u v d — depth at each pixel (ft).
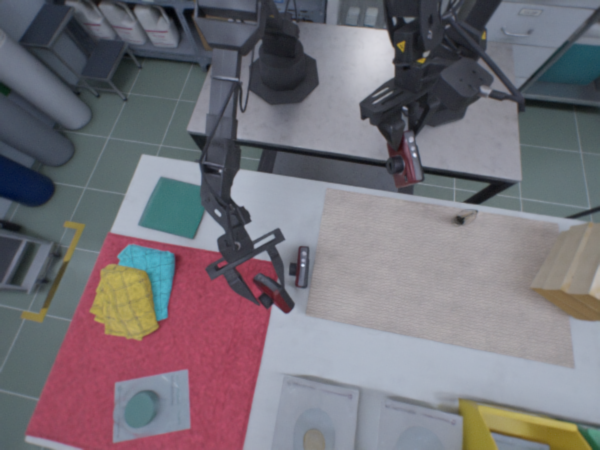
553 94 5.251
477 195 2.560
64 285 5.046
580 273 1.680
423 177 1.449
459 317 1.900
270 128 2.353
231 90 1.281
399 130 1.301
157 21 5.721
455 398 1.759
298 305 1.974
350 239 2.103
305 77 2.478
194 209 2.196
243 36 1.255
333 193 2.230
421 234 2.096
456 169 2.167
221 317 1.953
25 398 4.479
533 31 4.104
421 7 0.942
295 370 1.842
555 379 1.773
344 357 1.857
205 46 6.046
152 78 6.549
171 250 2.124
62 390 1.840
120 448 1.726
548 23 3.967
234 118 1.390
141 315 1.845
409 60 1.118
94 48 6.000
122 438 1.740
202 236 2.165
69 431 1.765
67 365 1.886
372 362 1.841
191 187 2.270
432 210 2.154
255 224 2.181
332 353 1.867
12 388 4.533
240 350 1.881
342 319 1.923
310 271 2.048
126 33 6.027
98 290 1.943
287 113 2.396
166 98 6.346
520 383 1.772
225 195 1.501
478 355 1.832
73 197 5.614
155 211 2.198
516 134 2.248
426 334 1.874
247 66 2.583
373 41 2.626
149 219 2.174
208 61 6.219
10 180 4.815
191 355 1.882
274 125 2.361
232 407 1.775
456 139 2.253
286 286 2.020
